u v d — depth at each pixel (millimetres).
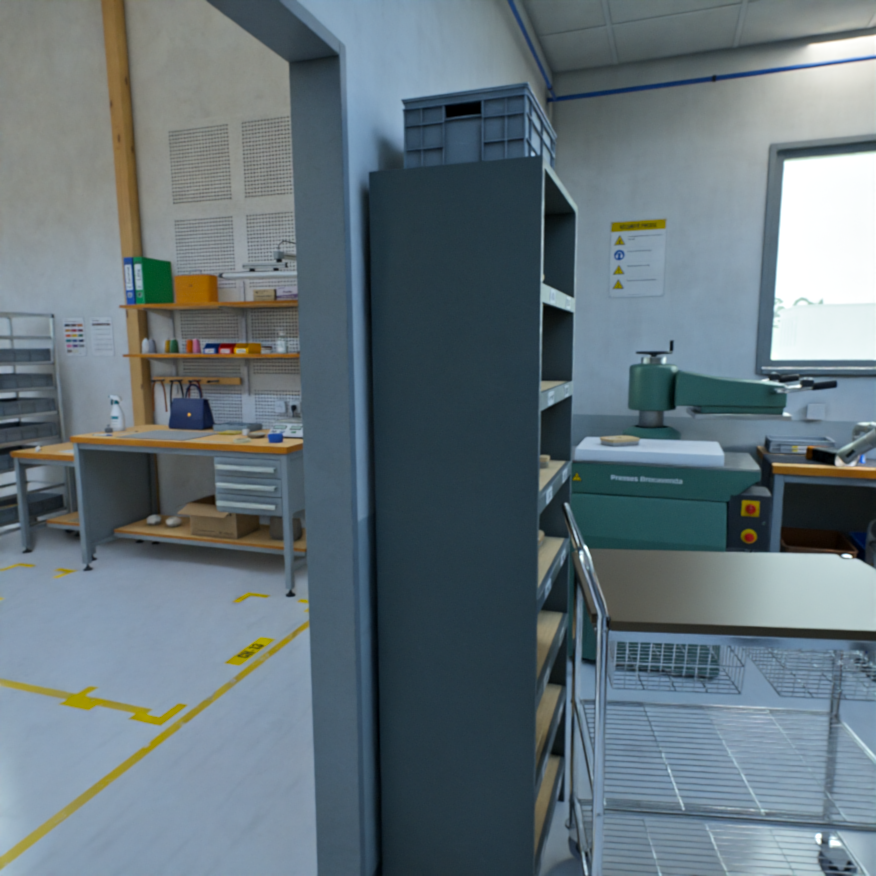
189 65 4553
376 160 1612
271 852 1953
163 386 4871
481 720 1609
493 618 1563
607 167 3782
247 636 3397
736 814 1396
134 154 4782
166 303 4765
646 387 3352
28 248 5224
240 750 2442
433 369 1528
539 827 1821
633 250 3793
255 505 3878
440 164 1548
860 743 1654
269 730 2566
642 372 3355
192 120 4603
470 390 1506
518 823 1613
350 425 1507
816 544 3495
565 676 2093
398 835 1730
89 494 4424
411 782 1696
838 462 3069
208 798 2187
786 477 3125
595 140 3783
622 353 3891
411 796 1701
